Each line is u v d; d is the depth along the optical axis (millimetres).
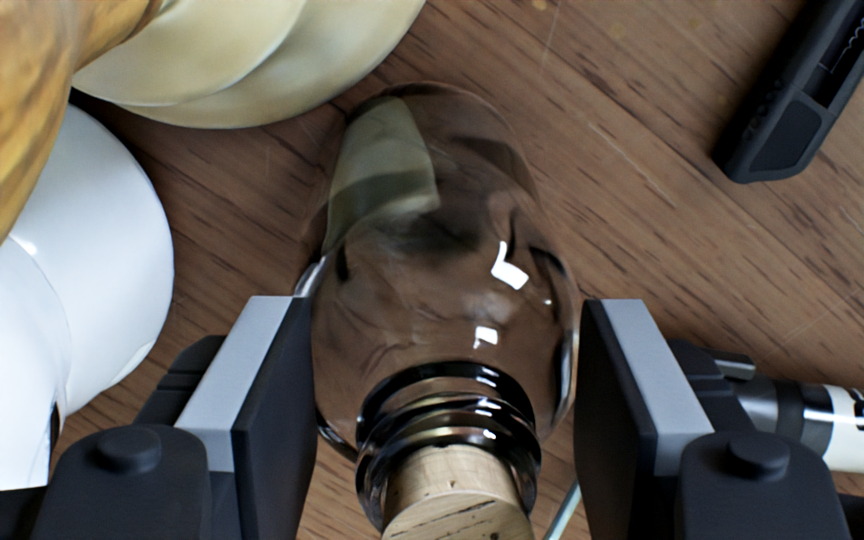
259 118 163
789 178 180
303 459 104
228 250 183
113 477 65
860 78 161
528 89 170
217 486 74
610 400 89
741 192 181
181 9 102
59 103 51
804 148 166
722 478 65
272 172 176
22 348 119
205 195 177
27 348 120
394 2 152
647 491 76
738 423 84
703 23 165
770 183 180
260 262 184
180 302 188
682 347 102
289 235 182
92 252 152
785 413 186
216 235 181
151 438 68
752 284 191
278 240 182
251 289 187
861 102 172
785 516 59
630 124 174
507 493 86
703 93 171
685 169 178
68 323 148
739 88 171
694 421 76
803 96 161
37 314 131
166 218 179
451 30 165
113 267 156
